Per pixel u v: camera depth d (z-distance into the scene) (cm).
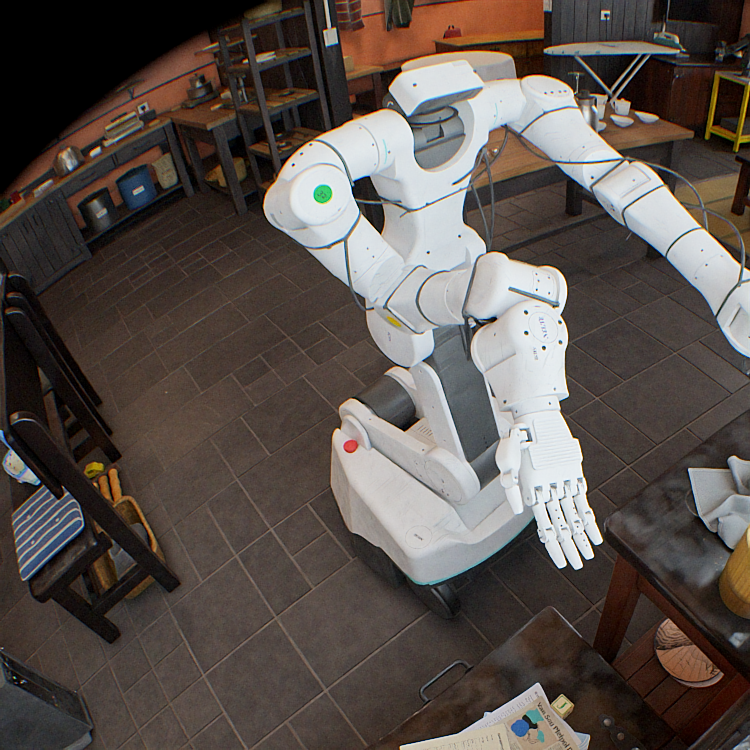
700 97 309.5
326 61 194.5
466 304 62.9
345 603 178.9
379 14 297.1
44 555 132.7
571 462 66.5
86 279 284.0
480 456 137.7
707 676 146.7
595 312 233.0
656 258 252.1
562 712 115.6
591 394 212.5
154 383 225.5
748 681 89.8
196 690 167.7
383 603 178.7
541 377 61.1
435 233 85.7
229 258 268.1
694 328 230.0
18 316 126.2
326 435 206.0
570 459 66.4
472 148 73.6
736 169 315.8
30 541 134.3
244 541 188.5
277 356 226.3
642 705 119.4
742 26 284.7
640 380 215.6
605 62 280.6
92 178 246.9
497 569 182.9
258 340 232.0
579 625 175.4
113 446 200.4
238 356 228.2
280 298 245.1
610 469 197.8
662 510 98.7
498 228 265.0
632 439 203.3
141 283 268.4
